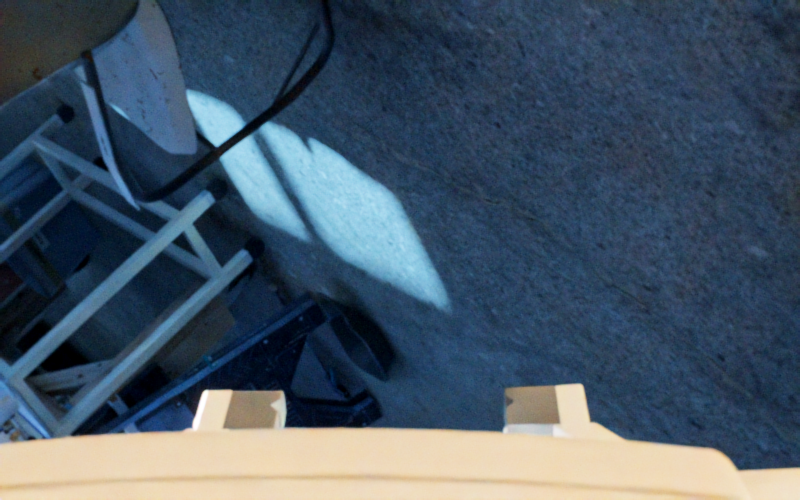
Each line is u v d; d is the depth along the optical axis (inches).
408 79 121.72
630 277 116.84
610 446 3.76
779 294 100.88
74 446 3.79
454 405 177.17
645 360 125.98
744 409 117.97
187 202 203.16
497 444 3.73
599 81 99.21
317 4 122.40
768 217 95.03
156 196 119.22
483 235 133.30
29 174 258.97
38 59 105.70
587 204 113.51
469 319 151.75
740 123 89.91
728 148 92.94
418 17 112.45
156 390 190.75
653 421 134.25
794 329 102.66
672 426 131.73
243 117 159.80
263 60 143.25
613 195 109.27
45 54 106.09
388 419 205.36
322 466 3.59
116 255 268.75
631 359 128.08
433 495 3.47
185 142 121.71
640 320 121.07
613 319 124.99
